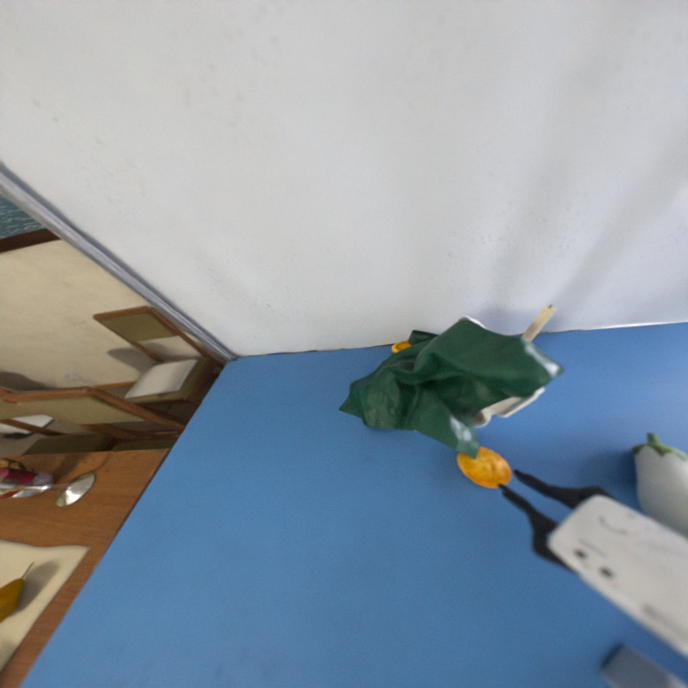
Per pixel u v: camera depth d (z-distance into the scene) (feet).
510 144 0.912
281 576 1.044
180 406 5.598
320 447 1.492
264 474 1.422
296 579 1.027
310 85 0.800
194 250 1.379
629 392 1.399
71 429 5.679
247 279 1.552
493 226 1.189
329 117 0.868
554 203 1.086
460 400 1.357
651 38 0.692
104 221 1.240
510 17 0.670
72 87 0.822
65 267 3.261
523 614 0.843
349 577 1.001
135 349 5.074
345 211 1.154
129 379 6.352
